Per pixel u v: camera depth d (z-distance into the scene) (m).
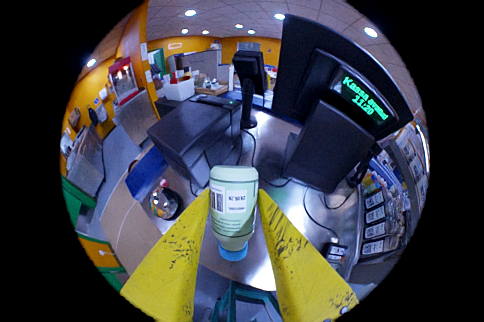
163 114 0.637
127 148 1.312
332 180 0.230
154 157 0.257
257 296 0.327
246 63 0.203
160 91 1.557
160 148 0.172
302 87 0.172
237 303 0.236
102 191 0.635
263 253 0.164
